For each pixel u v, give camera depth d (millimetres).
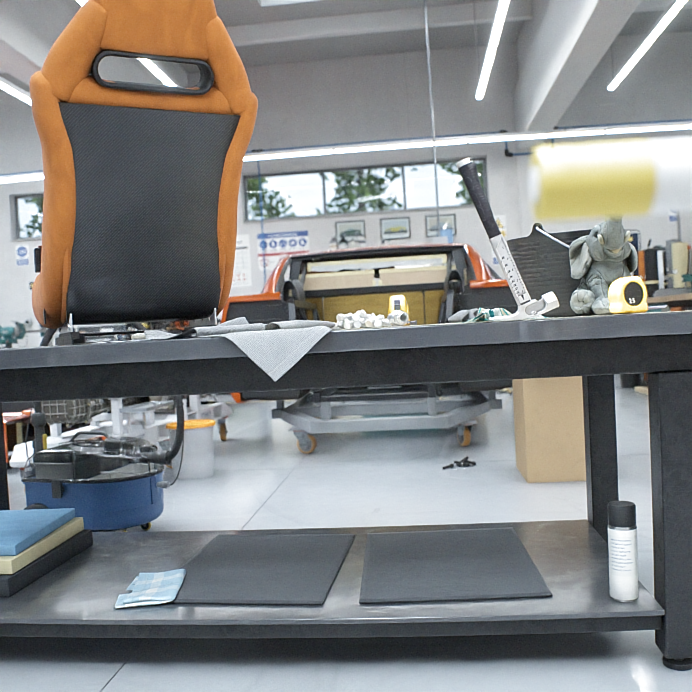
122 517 2713
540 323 1462
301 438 4595
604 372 1525
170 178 1859
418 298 4892
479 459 4080
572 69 6485
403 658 1676
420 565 1898
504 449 4348
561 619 1554
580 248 1772
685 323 1433
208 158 1881
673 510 1504
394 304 1842
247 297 4527
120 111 1734
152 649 1792
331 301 4948
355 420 4221
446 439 4852
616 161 463
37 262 1914
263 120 9826
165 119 1790
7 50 5323
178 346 1539
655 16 8716
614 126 8508
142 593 1767
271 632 1620
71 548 2124
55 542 2068
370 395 3943
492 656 1657
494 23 6050
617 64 9335
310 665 1666
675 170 459
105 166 1775
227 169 1912
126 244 1876
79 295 1871
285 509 3177
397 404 4973
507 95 9491
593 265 1714
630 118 9341
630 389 7321
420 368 1564
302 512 3108
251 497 3446
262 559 2022
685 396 1495
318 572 1880
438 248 4831
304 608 1654
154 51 1718
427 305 4899
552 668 1578
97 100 1712
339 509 3126
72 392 1644
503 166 9526
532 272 1975
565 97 7324
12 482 4111
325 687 1557
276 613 1632
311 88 9747
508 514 2885
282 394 4543
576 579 1732
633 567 1567
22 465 3469
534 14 8031
